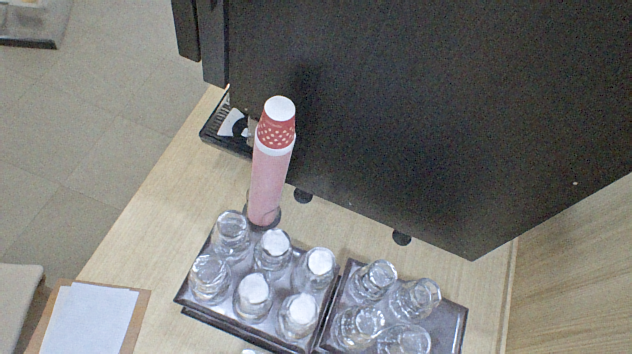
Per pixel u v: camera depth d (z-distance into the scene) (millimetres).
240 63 778
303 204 1166
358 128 812
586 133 633
